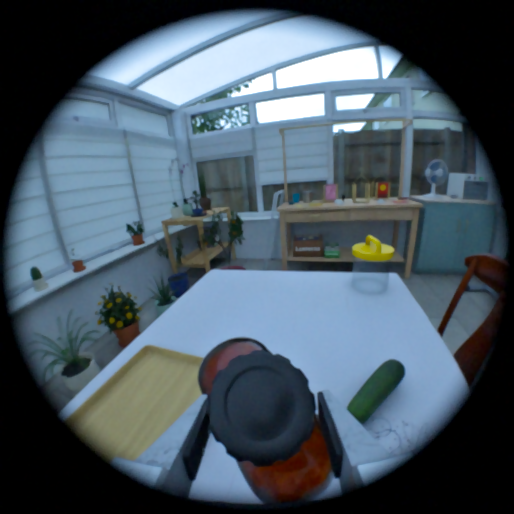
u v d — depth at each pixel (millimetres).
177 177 2966
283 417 56
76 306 1545
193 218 2300
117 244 2069
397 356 453
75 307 1537
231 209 4637
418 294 1923
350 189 3923
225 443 53
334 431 65
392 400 359
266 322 622
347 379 418
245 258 3285
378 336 521
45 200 1389
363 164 3716
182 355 502
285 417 56
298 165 2747
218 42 1670
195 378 454
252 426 55
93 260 1799
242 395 60
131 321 1575
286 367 66
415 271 2297
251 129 2709
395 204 1980
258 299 745
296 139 2625
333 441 61
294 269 2736
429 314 1632
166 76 2061
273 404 58
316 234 2738
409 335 508
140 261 2214
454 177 2065
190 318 673
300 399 59
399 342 492
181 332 611
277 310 673
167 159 2727
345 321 592
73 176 1586
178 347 552
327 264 2793
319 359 477
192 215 2365
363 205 2060
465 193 2066
